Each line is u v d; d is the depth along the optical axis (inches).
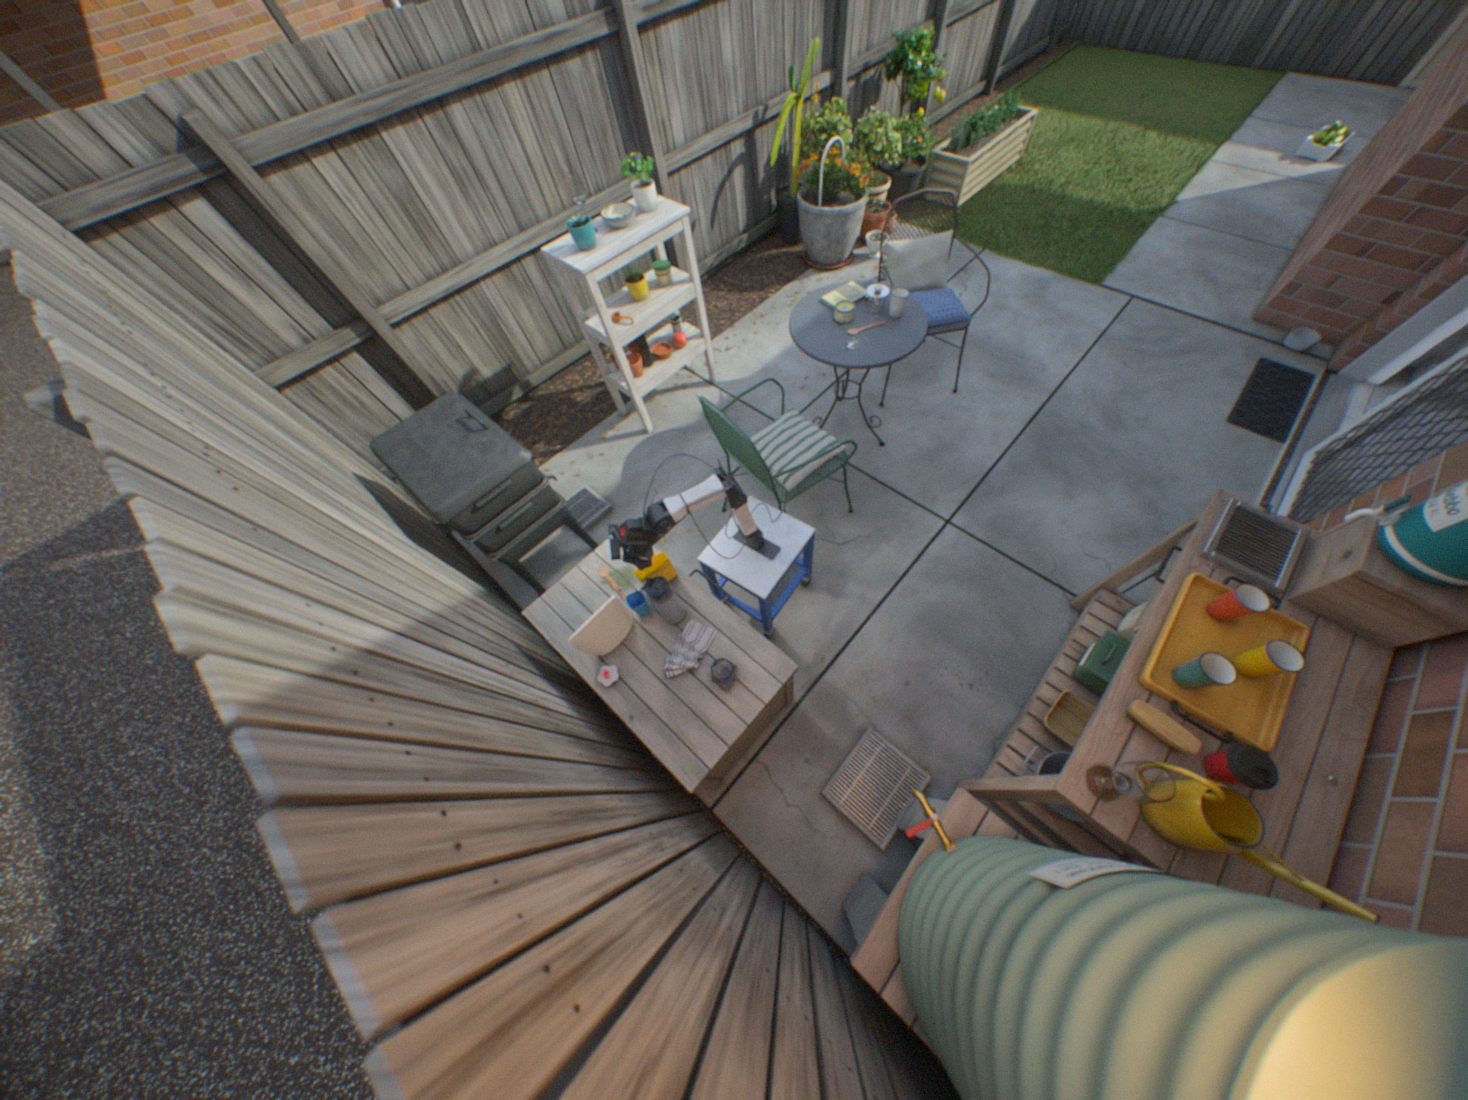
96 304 42.12
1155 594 53.07
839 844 65.96
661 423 109.77
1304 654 43.95
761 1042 26.57
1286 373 104.45
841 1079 30.82
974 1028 25.06
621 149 100.31
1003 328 118.75
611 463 104.53
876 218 133.70
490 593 81.89
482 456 65.98
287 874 13.70
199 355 57.25
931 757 70.73
